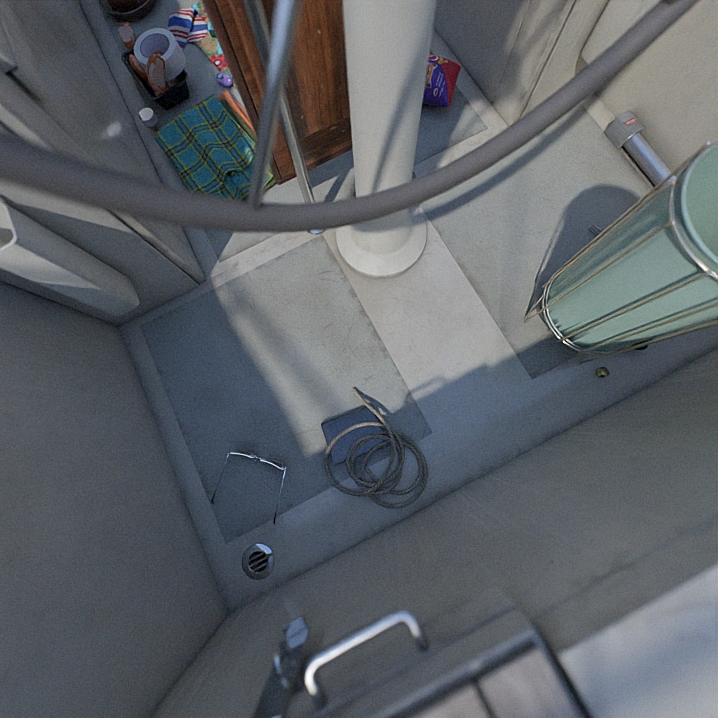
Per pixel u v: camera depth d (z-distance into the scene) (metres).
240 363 0.685
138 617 0.436
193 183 0.742
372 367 0.668
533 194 0.719
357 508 0.620
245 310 0.707
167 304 0.721
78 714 0.328
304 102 0.487
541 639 0.214
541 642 0.211
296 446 0.647
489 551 0.356
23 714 0.292
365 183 0.513
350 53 0.347
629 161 0.721
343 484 0.630
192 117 0.755
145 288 0.650
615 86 0.715
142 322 0.717
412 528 0.541
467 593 0.306
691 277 0.348
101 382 0.585
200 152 0.750
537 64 0.624
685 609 0.203
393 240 0.647
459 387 0.651
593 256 0.476
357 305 0.694
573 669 0.201
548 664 0.201
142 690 0.396
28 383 0.452
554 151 0.735
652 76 0.649
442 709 0.199
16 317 0.486
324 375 0.670
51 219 0.445
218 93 0.819
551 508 0.376
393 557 0.469
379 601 0.373
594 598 0.230
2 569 0.328
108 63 0.859
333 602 0.429
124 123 0.726
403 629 0.303
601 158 0.725
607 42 0.583
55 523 0.396
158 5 0.885
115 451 0.538
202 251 0.740
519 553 0.325
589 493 0.366
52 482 0.416
